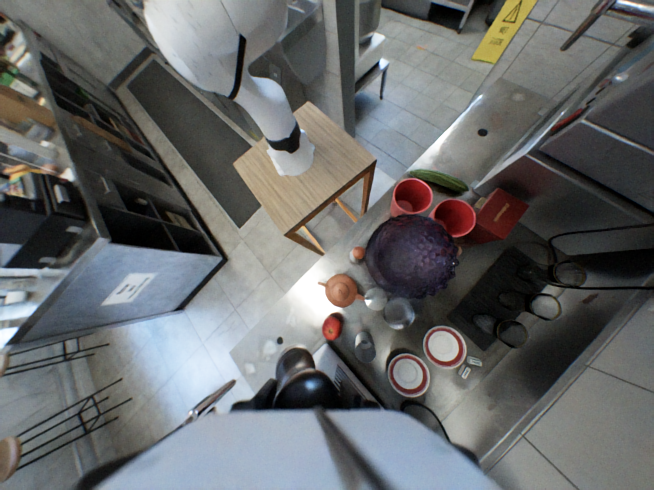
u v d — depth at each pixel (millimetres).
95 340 1732
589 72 398
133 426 1448
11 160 995
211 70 240
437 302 409
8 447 977
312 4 749
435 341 390
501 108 473
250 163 595
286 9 238
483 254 410
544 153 291
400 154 1464
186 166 1974
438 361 374
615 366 236
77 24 2146
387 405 386
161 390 1464
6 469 947
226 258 1586
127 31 2448
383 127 1550
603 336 263
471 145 468
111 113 1968
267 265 1498
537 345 326
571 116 243
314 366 179
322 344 442
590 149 236
